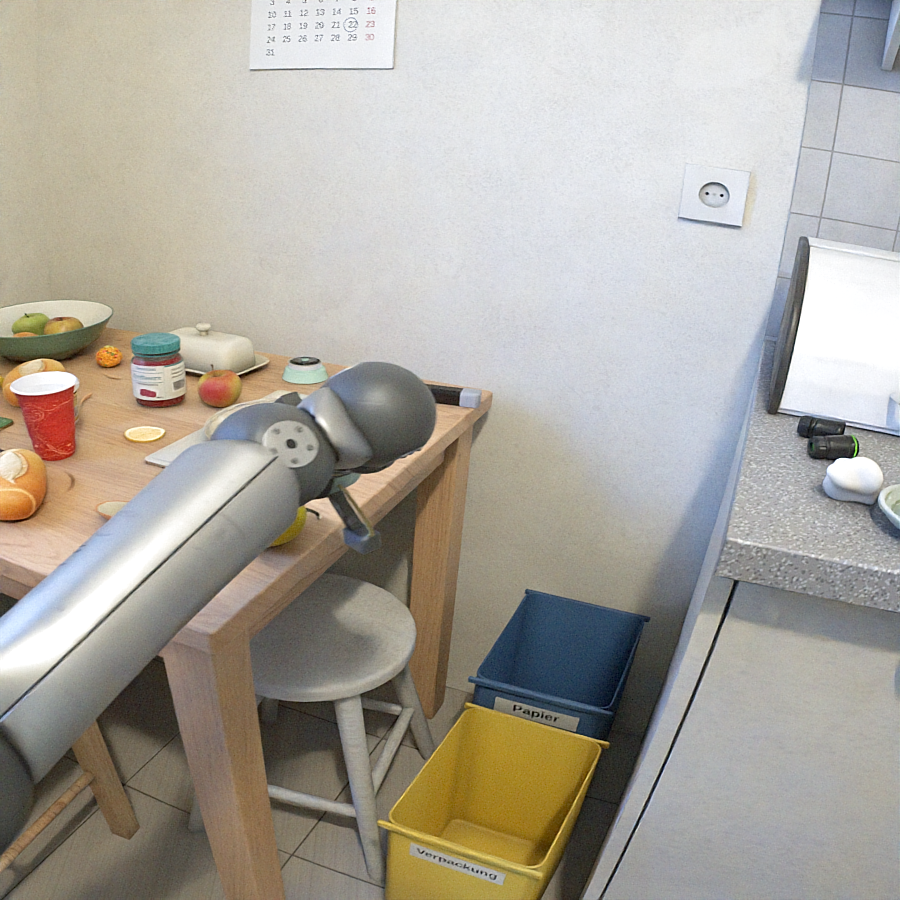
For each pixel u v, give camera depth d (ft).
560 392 4.087
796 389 2.589
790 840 2.403
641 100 3.290
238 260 4.454
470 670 5.194
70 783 4.267
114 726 4.765
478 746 3.883
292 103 3.901
